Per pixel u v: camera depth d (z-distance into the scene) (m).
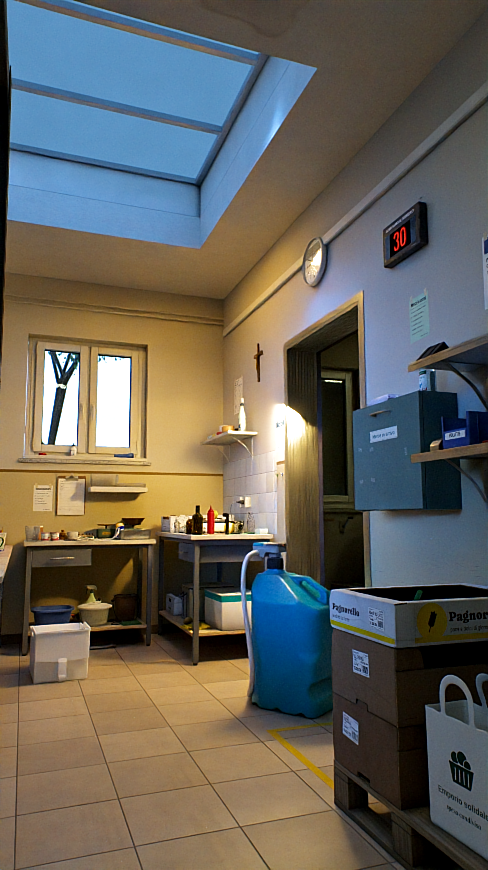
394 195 3.107
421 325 2.844
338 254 3.646
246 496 4.985
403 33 2.652
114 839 1.911
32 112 4.004
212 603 4.421
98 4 2.503
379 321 3.188
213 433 5.608
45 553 4.547
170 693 3.454
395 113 3.134
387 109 3.129
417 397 2.532
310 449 4.274
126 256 4.846
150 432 5.413
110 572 5.161
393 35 2.662
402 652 1.839
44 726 2.933
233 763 2.478
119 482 5.272
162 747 2.652
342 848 1.854
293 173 3.691
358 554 5.961
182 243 4.670
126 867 1.761
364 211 3.373
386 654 1.870
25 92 3.821
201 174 4.614
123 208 4.545
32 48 3.473
